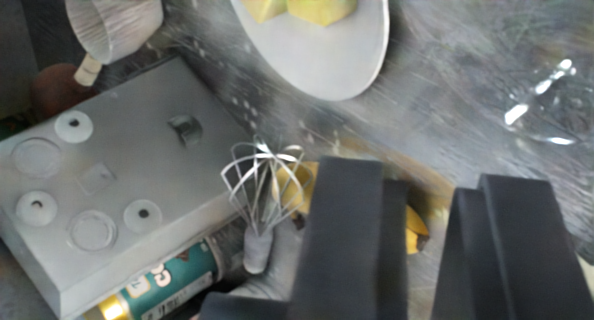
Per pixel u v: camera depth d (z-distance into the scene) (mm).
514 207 58
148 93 640
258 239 623
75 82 801
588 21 356
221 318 57
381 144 516
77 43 828
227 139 638
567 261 52
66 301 566
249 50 582
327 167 62
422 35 440
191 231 631
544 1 369
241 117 639
